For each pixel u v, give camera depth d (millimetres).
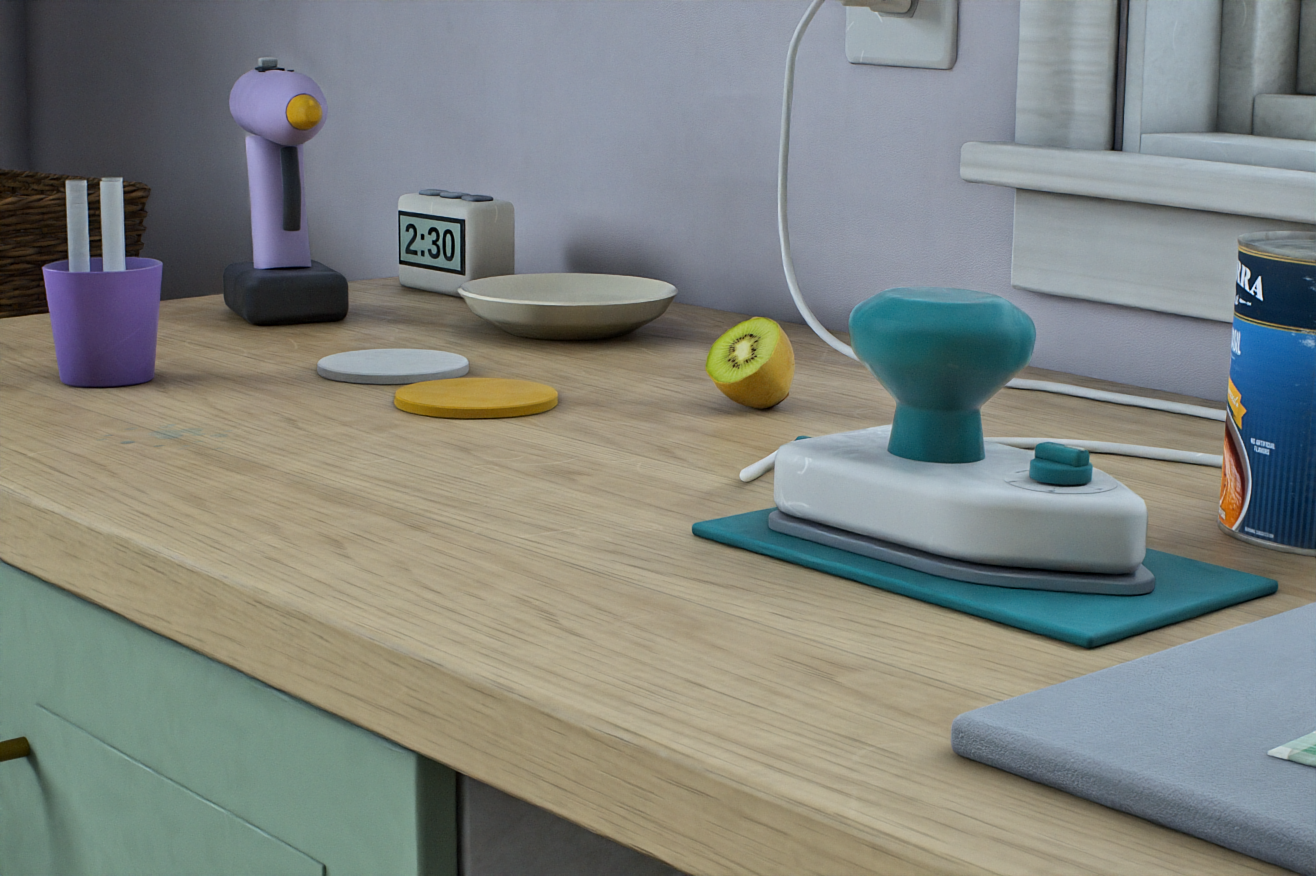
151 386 1120
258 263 1338
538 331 1256
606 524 847
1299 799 535
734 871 591
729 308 1398
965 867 528
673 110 1404
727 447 988
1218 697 613
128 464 942
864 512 785
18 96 2087
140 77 1916
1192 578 764
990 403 1102
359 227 1695
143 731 870
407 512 862
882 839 547
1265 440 819
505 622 718
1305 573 792
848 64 1282
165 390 1109
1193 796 540
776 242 1355
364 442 989
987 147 1166
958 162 1233
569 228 1504
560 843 769
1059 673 673
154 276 1113
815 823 564
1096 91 1140
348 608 732
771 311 1369
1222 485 853
